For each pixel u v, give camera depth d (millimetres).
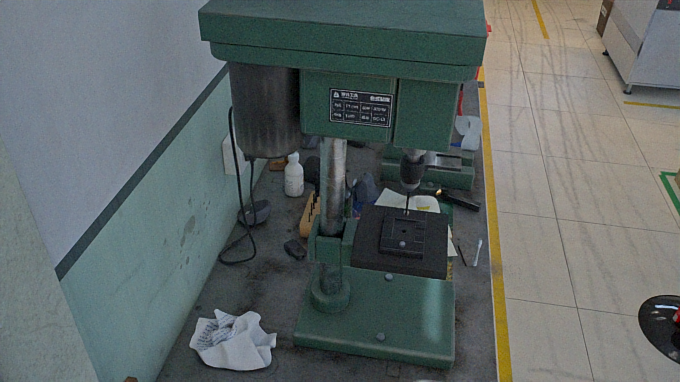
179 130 1038
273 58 800
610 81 4099
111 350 885
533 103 3781
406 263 993
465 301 1249
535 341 2155
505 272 2457
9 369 598
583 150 3305
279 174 1633
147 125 912
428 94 819
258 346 1100
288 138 921
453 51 746
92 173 771
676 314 2153
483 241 1415
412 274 994
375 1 827
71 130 712
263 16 764
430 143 868
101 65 761
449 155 1611
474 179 1638
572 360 2087
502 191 2949
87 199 767
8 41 586
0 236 560
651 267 2506
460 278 1307
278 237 1408
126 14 808
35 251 616
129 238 899
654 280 2440
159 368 1082
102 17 749
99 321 838
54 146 682
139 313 967
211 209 1262
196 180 1152
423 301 1195
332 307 1151
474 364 1114
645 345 2153
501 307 2290
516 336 2172
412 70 775
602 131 3495
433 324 1145
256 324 1132
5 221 564
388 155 1601
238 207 1465
